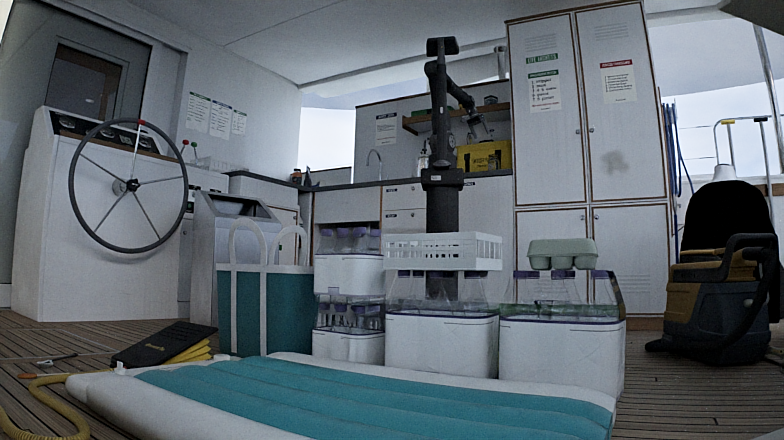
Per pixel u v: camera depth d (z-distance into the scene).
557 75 2.635
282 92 4.277
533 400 0.733
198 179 2.676
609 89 2.467
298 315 1.355
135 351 1.172
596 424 0.615
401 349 1.122
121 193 2.189
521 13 3.050
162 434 0.600
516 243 2.641
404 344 1.120
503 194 2.722
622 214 2.358
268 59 3.869
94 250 2.077
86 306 2.013
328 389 0.821
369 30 3.383
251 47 3.636
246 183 2.912
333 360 1.076
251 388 0.794
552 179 2.582
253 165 3.925
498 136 3.337
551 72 2.656
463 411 0.691
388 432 0.577
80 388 0.801
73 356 1.206
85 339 1.531
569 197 2.520
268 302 1.365
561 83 2.618
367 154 3.561
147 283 2.333
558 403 0.710
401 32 3.406
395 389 0.849
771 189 2.335
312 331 1.296
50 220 1.884
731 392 0.934
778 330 1.814
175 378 0.794
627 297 2.288
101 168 2.016
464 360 1.043
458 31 3.360
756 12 0.554
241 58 3.831
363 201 3.223
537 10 2.993
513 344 0.981
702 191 2.093
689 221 2.131
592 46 2.542
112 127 2.493
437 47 2.433
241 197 2.409
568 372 0.902
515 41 2.798
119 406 0.671
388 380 0.885
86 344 1.441
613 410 0.730
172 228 2.346
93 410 0.720
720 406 0.841
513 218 2.682
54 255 1.891
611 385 0.859
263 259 1.382
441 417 0.645
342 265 1.254
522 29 2.782
